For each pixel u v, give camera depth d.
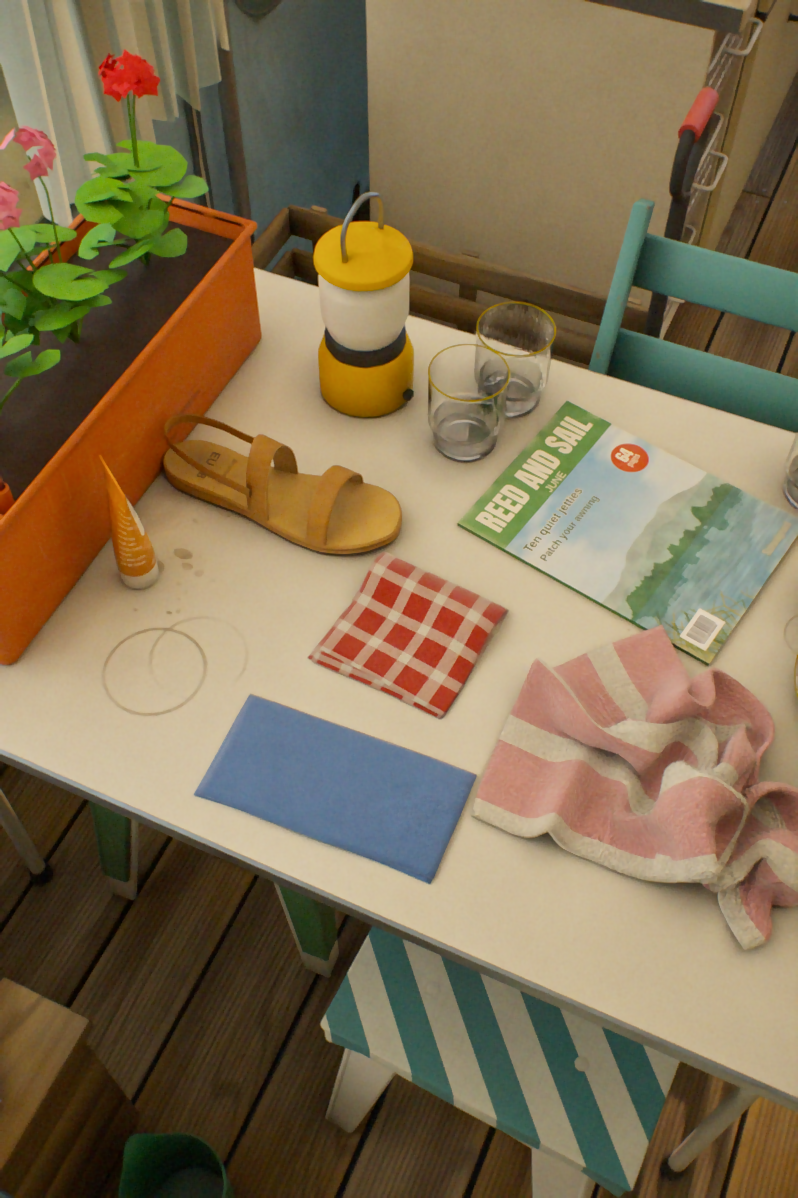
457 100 1.833
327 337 1.242
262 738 1.055
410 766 1.041
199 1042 1.603
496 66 1.762
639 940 0.954
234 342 1.296
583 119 1.768
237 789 1.026
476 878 0.984
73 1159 1.322
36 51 1.245
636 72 1.679
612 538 1.188
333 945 1.610
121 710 1.075
